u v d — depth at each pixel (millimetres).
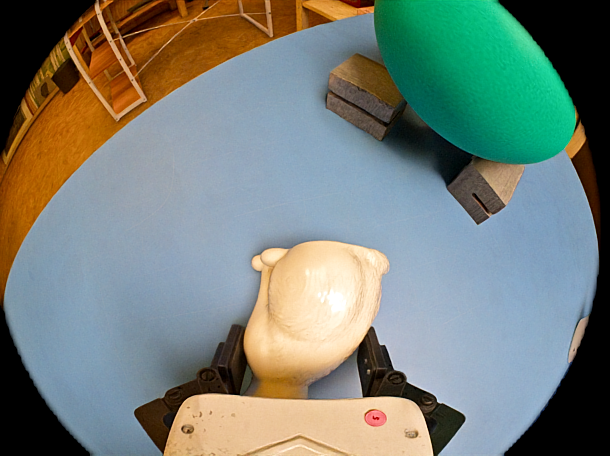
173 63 1251
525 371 164
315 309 126
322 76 260
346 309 125
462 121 119
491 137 113
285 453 68
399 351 183
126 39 1452
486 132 112
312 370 134
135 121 252
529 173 227
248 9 1422
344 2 680
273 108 247
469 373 173
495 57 73
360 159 229
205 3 1411
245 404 89
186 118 248
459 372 174
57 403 150
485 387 167
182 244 210
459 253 204
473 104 102
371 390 128
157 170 231
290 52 275
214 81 263
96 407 162
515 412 149
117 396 169
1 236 977
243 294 198
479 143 126
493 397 162
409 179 223
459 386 170
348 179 224
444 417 92
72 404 157
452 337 184
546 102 68
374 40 285
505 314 185
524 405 149
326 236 210
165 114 251
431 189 220
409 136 237
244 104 250
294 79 259
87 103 1224
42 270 203
